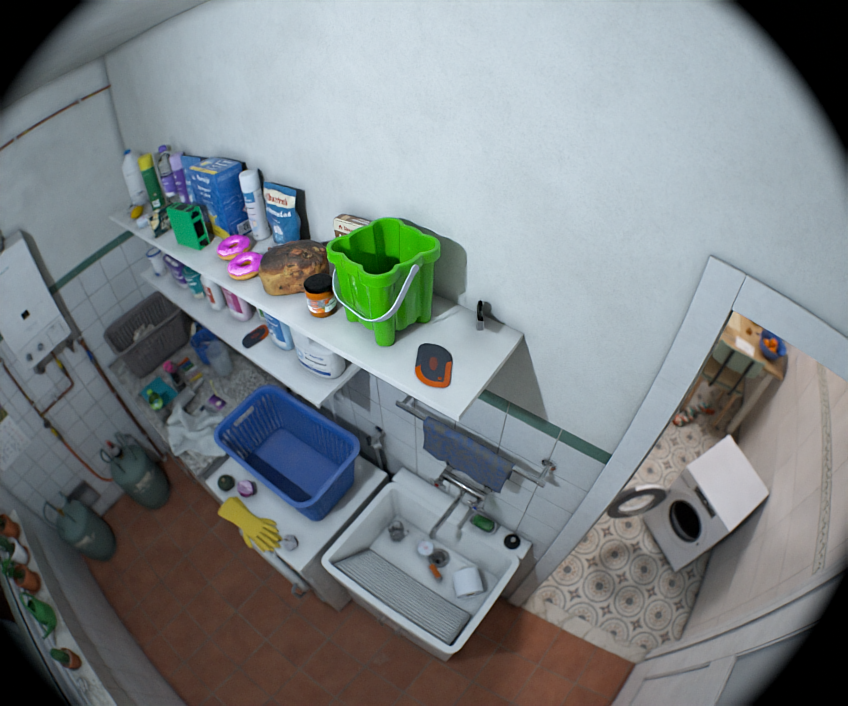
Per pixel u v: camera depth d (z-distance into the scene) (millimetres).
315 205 1072
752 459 2155
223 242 1169
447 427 1219
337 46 706
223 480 1649
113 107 1483
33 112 1115
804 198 375
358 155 877
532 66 538
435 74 644
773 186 405
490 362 860
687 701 962
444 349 883
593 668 1734
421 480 1689
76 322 1845
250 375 2048
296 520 1590
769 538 1427
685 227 549
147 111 1307
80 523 1915
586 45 463
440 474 1435
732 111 385
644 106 474
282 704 1667
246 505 1630
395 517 1834
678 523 2076
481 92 622
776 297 485
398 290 821
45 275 1575
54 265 1603
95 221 1718
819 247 393
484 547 1513
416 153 787
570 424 990
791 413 1788
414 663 1859
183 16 853
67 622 1250
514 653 1862
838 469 1047
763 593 1198
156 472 2384
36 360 1519
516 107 605
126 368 2112
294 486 1688
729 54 331
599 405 894
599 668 1727
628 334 742
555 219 700
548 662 1801
